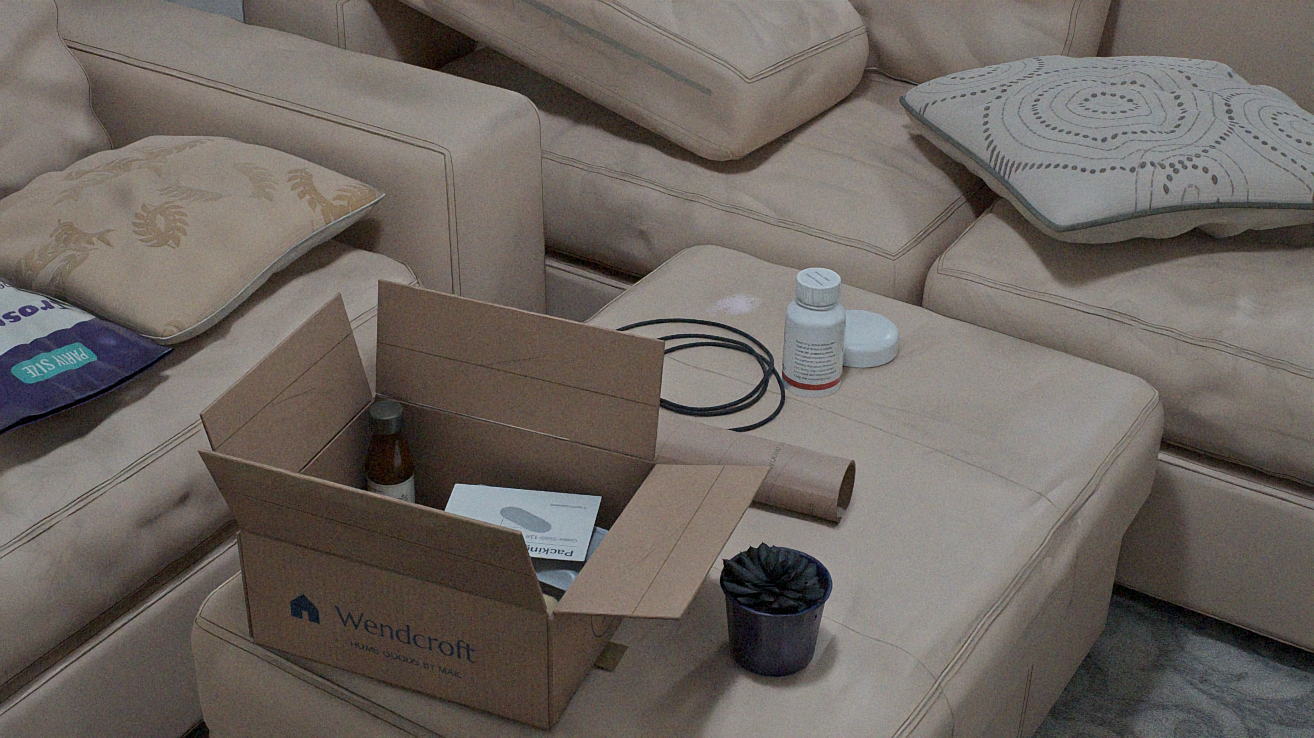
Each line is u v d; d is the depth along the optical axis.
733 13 2.376
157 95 2.388
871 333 2.051
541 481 1.710
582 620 1.535
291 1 2.645
